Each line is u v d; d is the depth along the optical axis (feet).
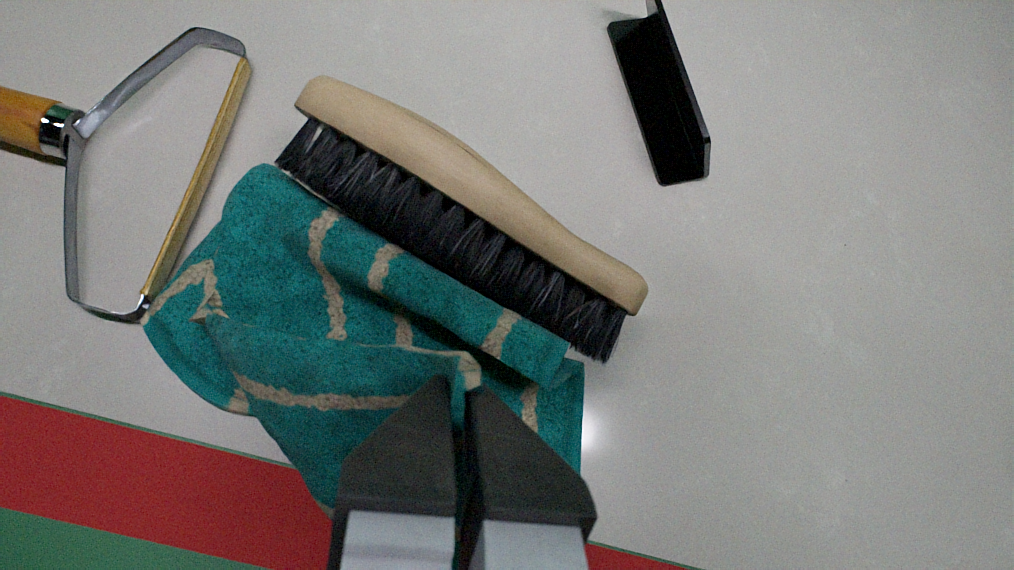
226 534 0.847
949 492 1.060
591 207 1.074
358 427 0.736
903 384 1.098
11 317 0.860
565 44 1.152
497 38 1.127
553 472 0.514
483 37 1.122
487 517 0.465
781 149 1.182
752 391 1.040
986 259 1.206
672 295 1.059
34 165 0.918
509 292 0.833
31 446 0.831
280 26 1.052
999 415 1.119
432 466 0.489
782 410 1.041
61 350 0.860
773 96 1.212
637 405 0.996
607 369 1.002
